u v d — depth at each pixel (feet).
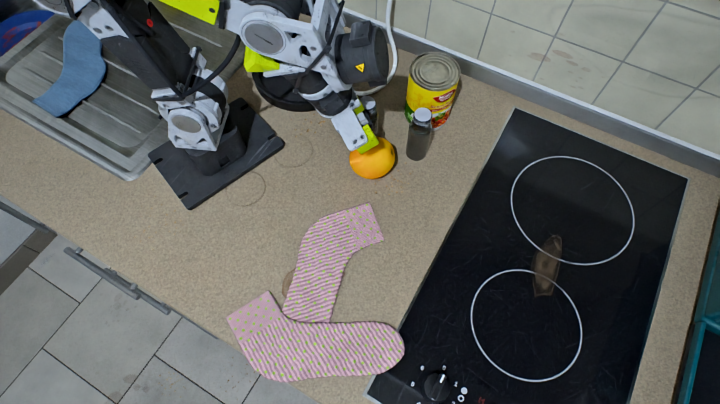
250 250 2.057
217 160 2.134
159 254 2.054
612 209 2.111
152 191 2.207
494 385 1.765
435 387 1.671
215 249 2.061
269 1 1.301
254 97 2.472
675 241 2.050
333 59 1.488
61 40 2.712
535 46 2.180
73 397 4.512
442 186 2.198
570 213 2.104
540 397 1.743
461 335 1.854
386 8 2.327
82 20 1.433
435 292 1.939
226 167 2.214
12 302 4.968
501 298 1.923
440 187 2.196
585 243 2.034
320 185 2.210
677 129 2.144
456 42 2.418
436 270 1.985
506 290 1.939
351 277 1.992
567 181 2.184
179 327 4.819
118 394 4.519
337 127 1.826
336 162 2.270
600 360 1.802
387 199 2.169
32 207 2.174
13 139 2.362
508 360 1.807
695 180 2.195
